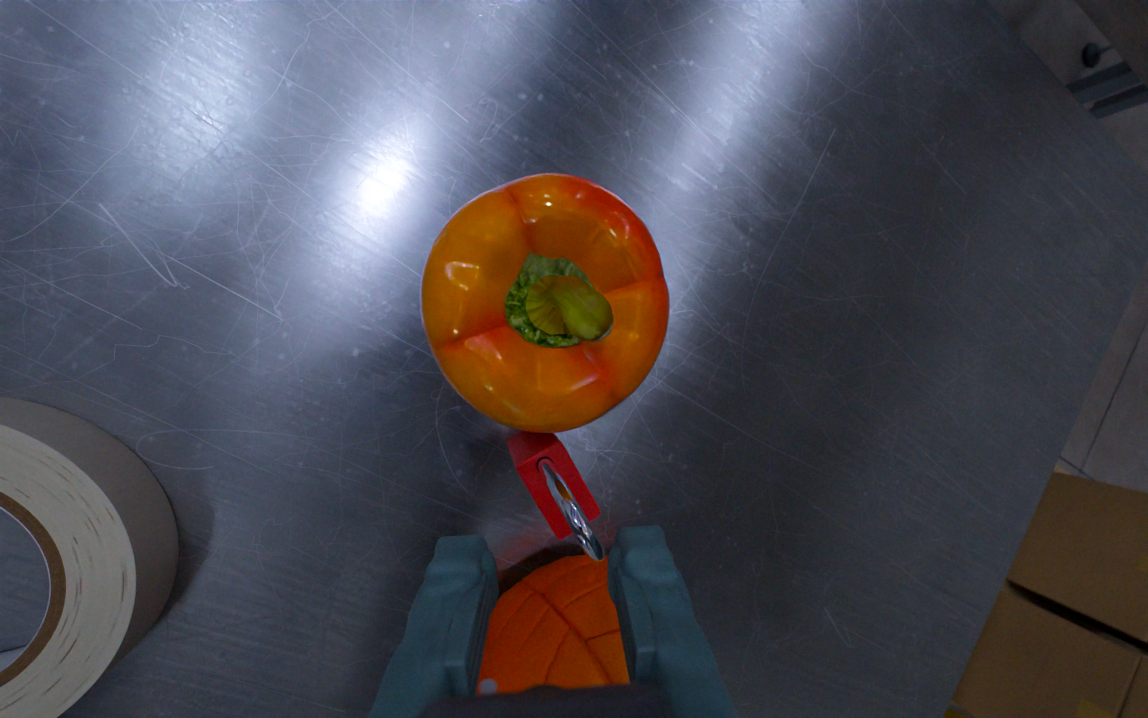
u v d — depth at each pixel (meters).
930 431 0.289
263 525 0.193
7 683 0.154
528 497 0.223
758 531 0.260
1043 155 0.295
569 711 0.054
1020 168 0.291
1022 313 0.302
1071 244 0.309
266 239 0.185
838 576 0.278
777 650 0.271
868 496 0.279
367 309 0.197
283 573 0.197
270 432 0.191
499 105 0.204
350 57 0.187
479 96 0.202
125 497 0.164
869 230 0.264
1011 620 1.284
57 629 0.156
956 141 0.275
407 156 0.196
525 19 0.204
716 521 0.252
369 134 0.192
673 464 0.242
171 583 0.184
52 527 0.154
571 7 0.209
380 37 0.190
